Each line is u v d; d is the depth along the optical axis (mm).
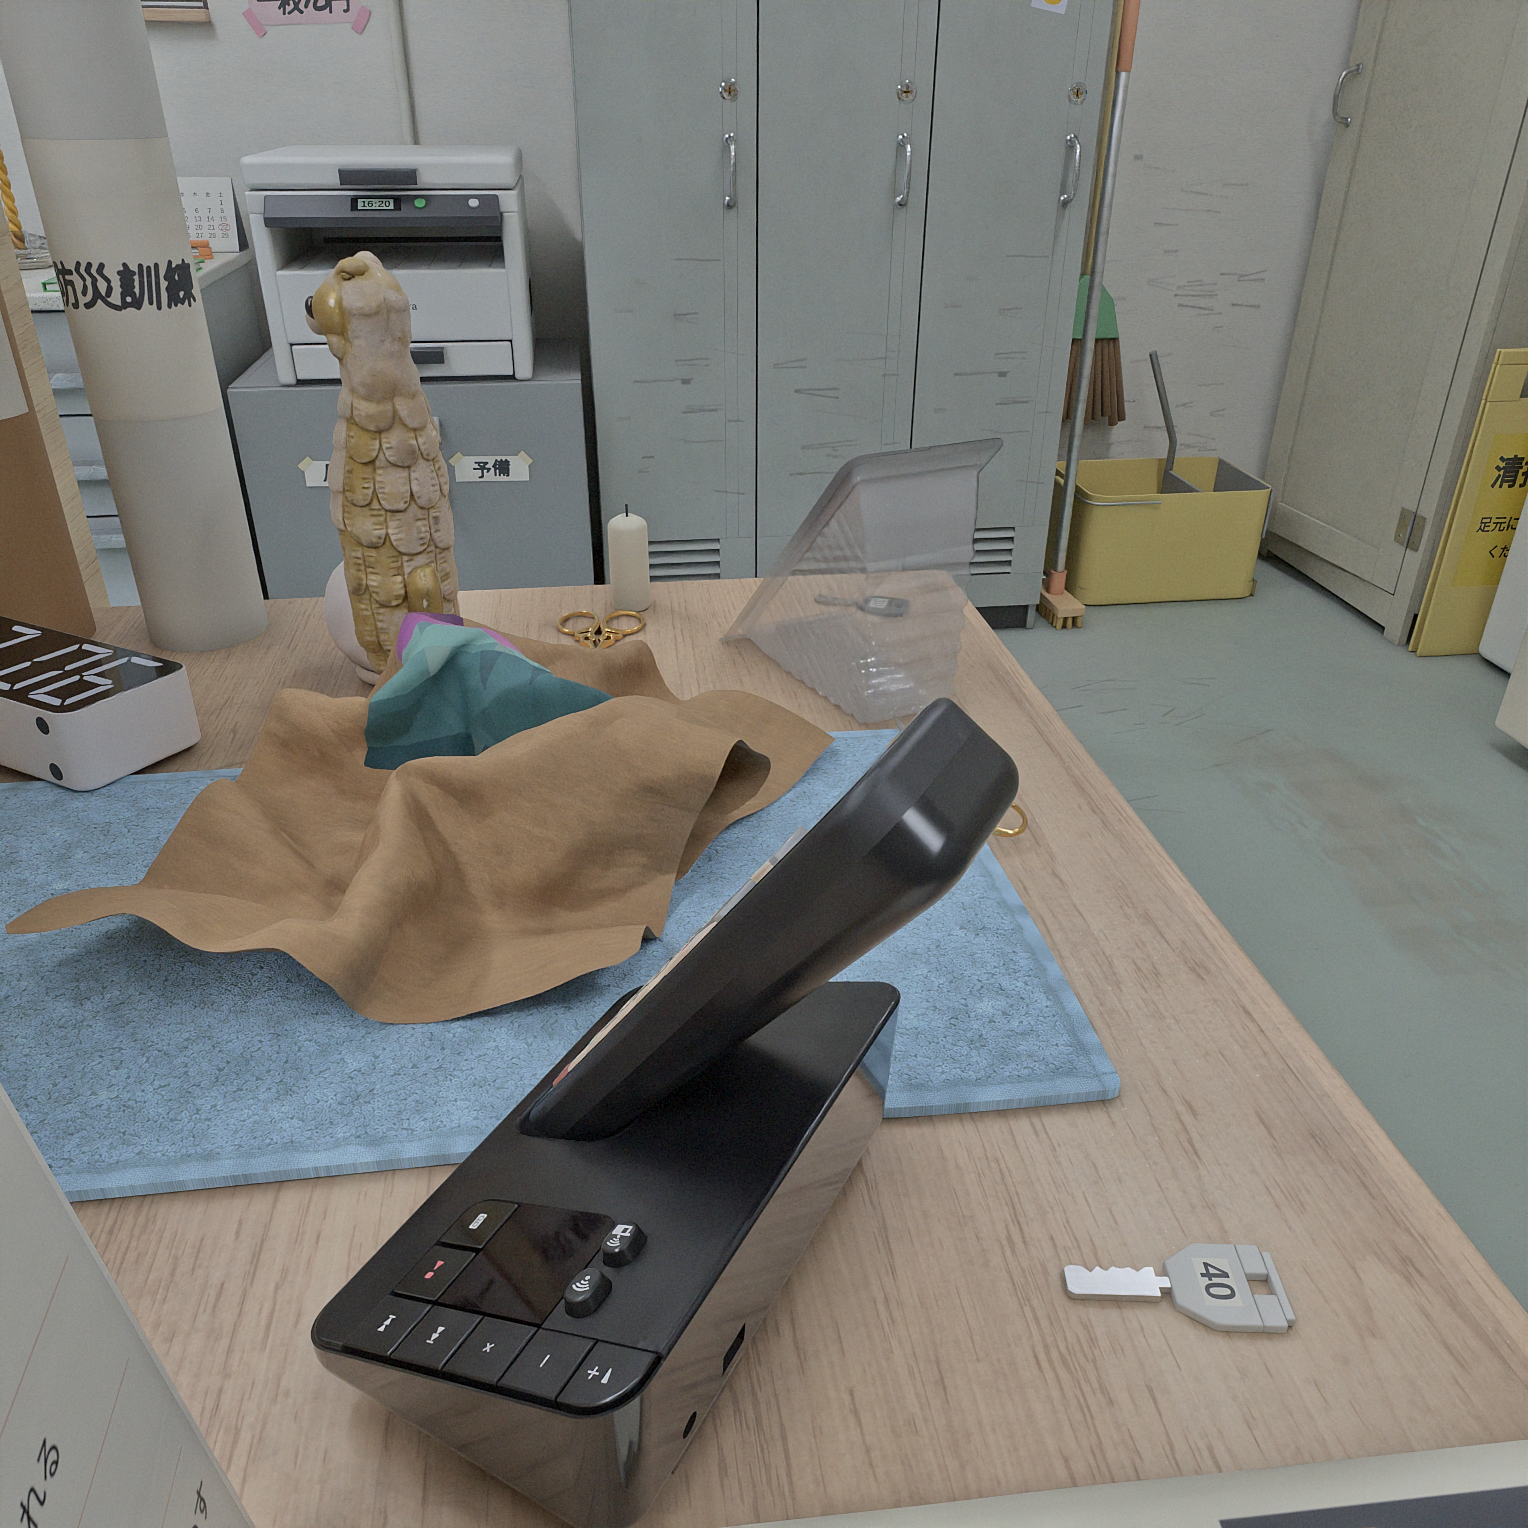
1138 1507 249
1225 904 1742
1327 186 2601
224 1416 277
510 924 424
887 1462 269
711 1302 248
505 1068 369
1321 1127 357
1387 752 2143
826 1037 314
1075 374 2733
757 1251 267
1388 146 2436
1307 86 2579
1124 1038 390
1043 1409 280
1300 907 1737
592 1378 232
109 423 590
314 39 2288
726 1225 260
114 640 658
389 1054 374
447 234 2346
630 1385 227
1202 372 2847
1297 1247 320
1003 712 591
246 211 2408
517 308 2104
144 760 524
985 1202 332
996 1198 333
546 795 412
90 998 395
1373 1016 1534
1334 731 2211
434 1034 382
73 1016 388
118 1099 356
